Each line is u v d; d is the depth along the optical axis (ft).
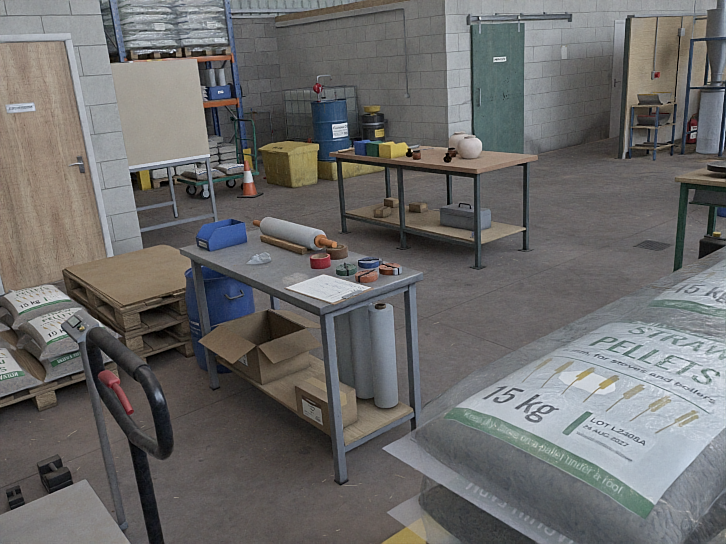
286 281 9.185
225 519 8.597
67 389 12.515
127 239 20.310
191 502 8.983
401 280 8.937
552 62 35.512
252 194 29.860
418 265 18.462
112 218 19.888
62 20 17.946
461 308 15.141
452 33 30.395
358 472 9.384
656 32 32.324
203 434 10.642
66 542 8.011
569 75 36.707
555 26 35.061
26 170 18.130
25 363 12.655
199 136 22.615
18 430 11.158
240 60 39.721
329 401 8.780
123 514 8.448
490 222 19.101
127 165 19.855
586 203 24.295
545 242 19.802
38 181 18.379
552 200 25.141
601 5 37.298
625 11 38.931
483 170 16.946
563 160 33.738
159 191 32.786
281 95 41.994
